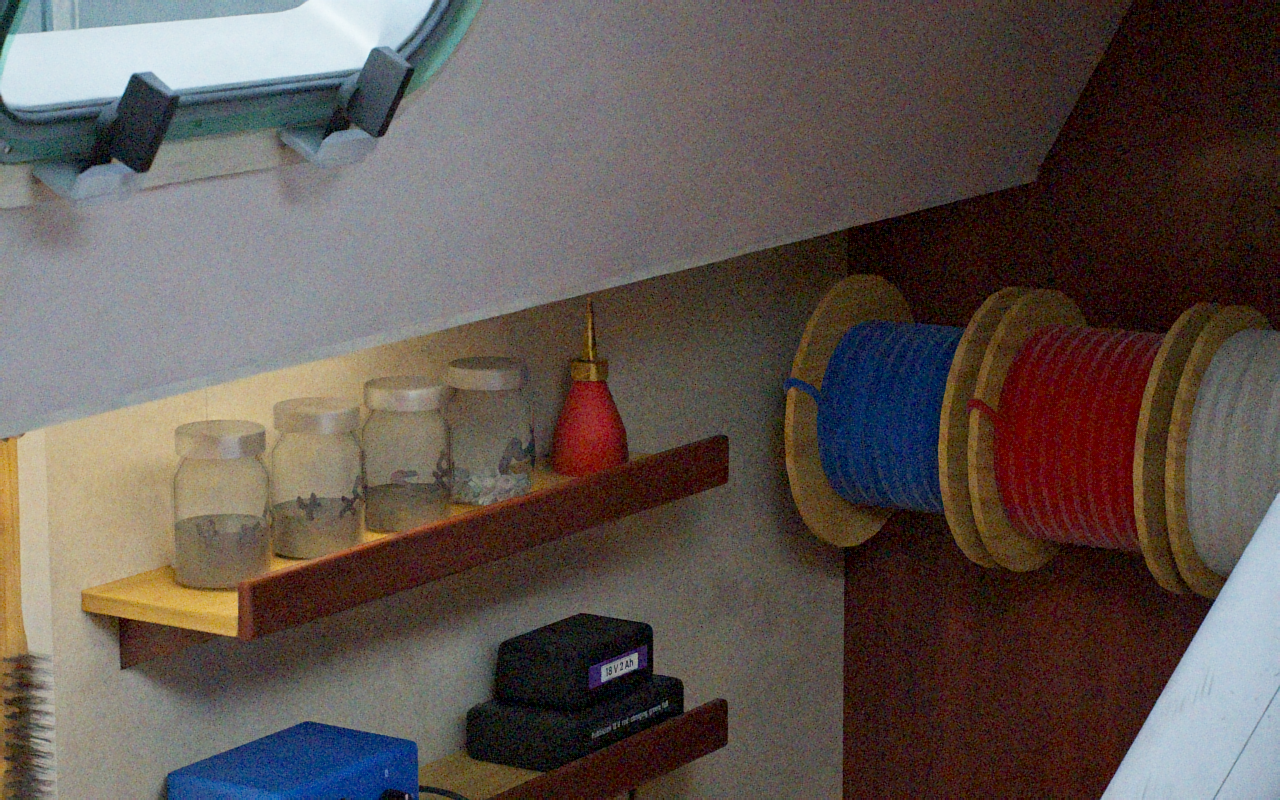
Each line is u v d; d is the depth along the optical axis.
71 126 1.487
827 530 2.684
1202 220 2.669
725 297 2.684
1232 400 2.444
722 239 2.250
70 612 2.042
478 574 2.419
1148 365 2.508
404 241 1.851
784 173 2.270
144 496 2.091
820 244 2.812
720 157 2.158
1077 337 2.569
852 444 2.634
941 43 2.368
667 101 2.032
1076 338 2.567
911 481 2.620
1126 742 2.781
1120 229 2.710
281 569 2.004
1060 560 2.789
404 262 1.868
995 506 2.567
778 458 2.786
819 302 2.650
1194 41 2.649
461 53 1.770
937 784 2.891
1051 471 2.529
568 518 2.261
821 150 2.302
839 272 2.845
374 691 2.322
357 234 1.799
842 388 2.638
